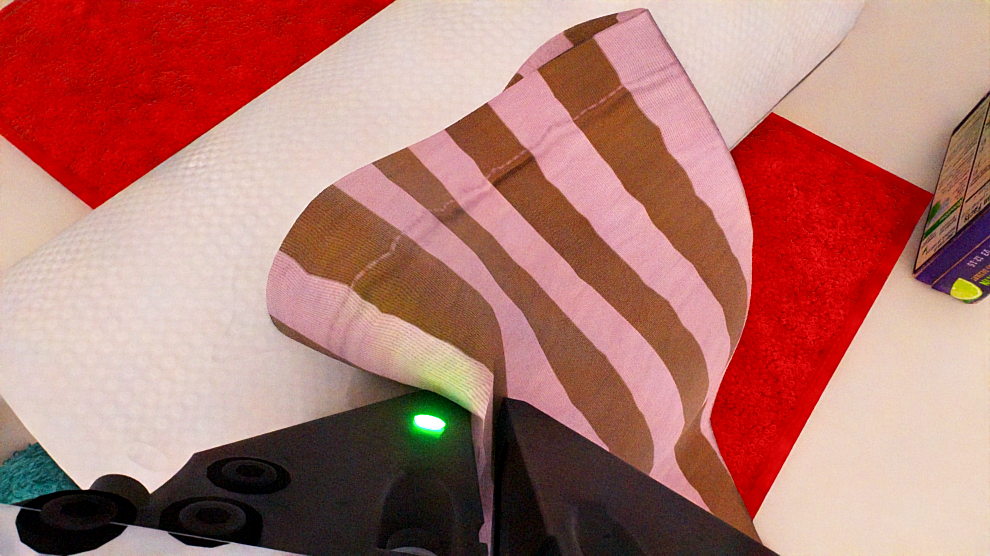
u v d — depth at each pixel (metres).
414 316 0.116
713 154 0.197
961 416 0.275
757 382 0.279
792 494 0.264
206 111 0.348
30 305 0.175
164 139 0.341
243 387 0.173
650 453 0.174
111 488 0.065
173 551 0.056
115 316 0.170
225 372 0.172
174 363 0.169
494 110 0.182
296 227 0.122
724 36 0.230
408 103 0.197
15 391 0.163
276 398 0.176
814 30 0.258
